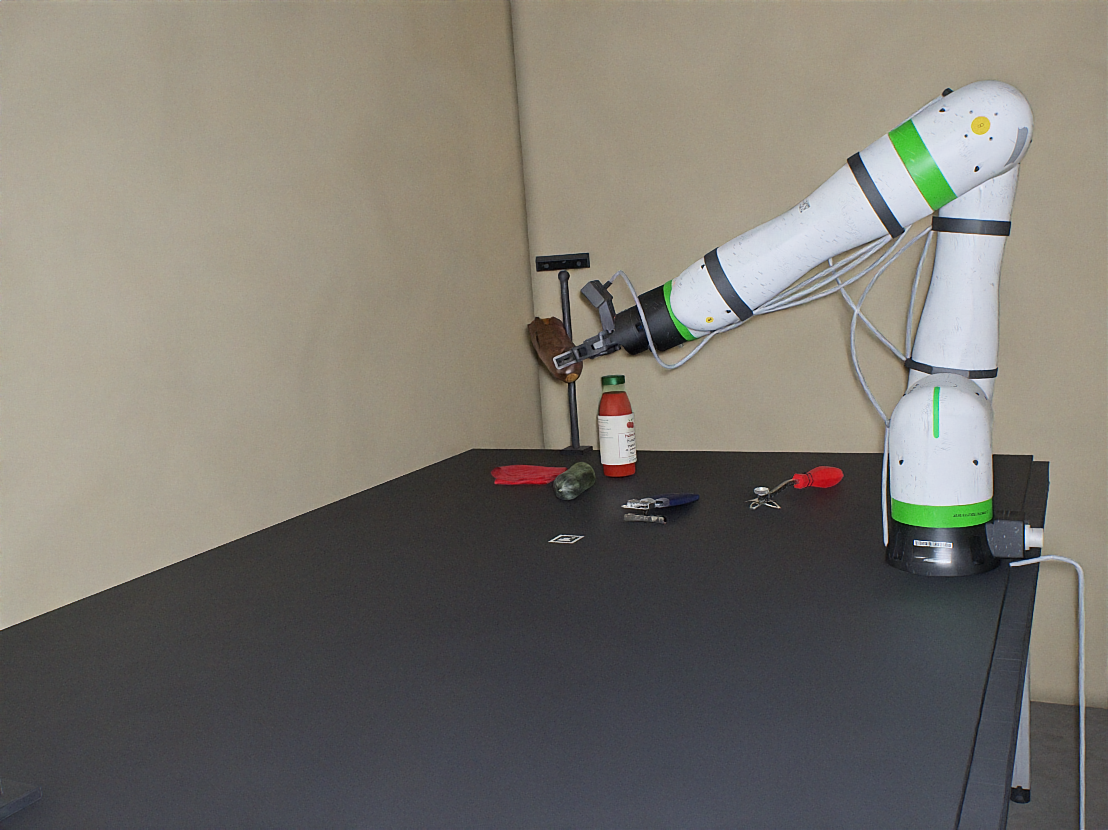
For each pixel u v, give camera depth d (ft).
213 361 6.777
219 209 6.819
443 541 6.131
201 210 6.685
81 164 5.906
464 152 9.395
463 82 9.378
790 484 6.516
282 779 3.392
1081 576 4.880
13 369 5.543
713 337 9.777
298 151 7.480
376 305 8.276
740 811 3.000
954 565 4.860
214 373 6.785
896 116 8.785
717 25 9.297
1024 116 4.552
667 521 6.205
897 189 4.732
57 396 5.775
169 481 6.463
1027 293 8.576
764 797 3.066
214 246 6.782
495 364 9.875
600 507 6.662
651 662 4.121
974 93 4.595
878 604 4.573
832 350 9.326
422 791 3.248
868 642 4.160
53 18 5.748
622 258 10.037
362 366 8.124
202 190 6.692
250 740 3.694
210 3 6.747
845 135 8.984
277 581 5.580
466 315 9.430
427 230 8.890
